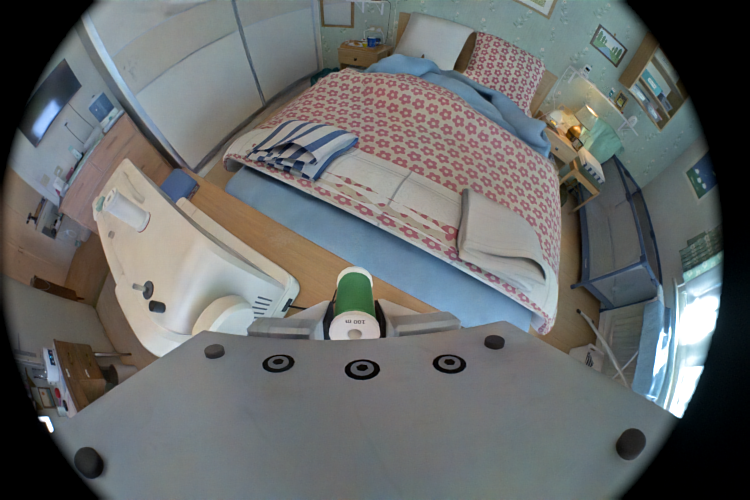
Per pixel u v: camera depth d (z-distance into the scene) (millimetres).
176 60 623
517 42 780
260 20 904
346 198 593
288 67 1548
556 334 1025
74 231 1034
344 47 1304
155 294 121
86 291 960
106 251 132
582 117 784
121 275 124
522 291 504
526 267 443
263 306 270
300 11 1094
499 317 580
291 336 64
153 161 987
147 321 113
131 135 707
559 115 963
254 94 1416
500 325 57
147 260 131
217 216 468
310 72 1847
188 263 135
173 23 393
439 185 701
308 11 1153
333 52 1666
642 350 311
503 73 932
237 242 346
